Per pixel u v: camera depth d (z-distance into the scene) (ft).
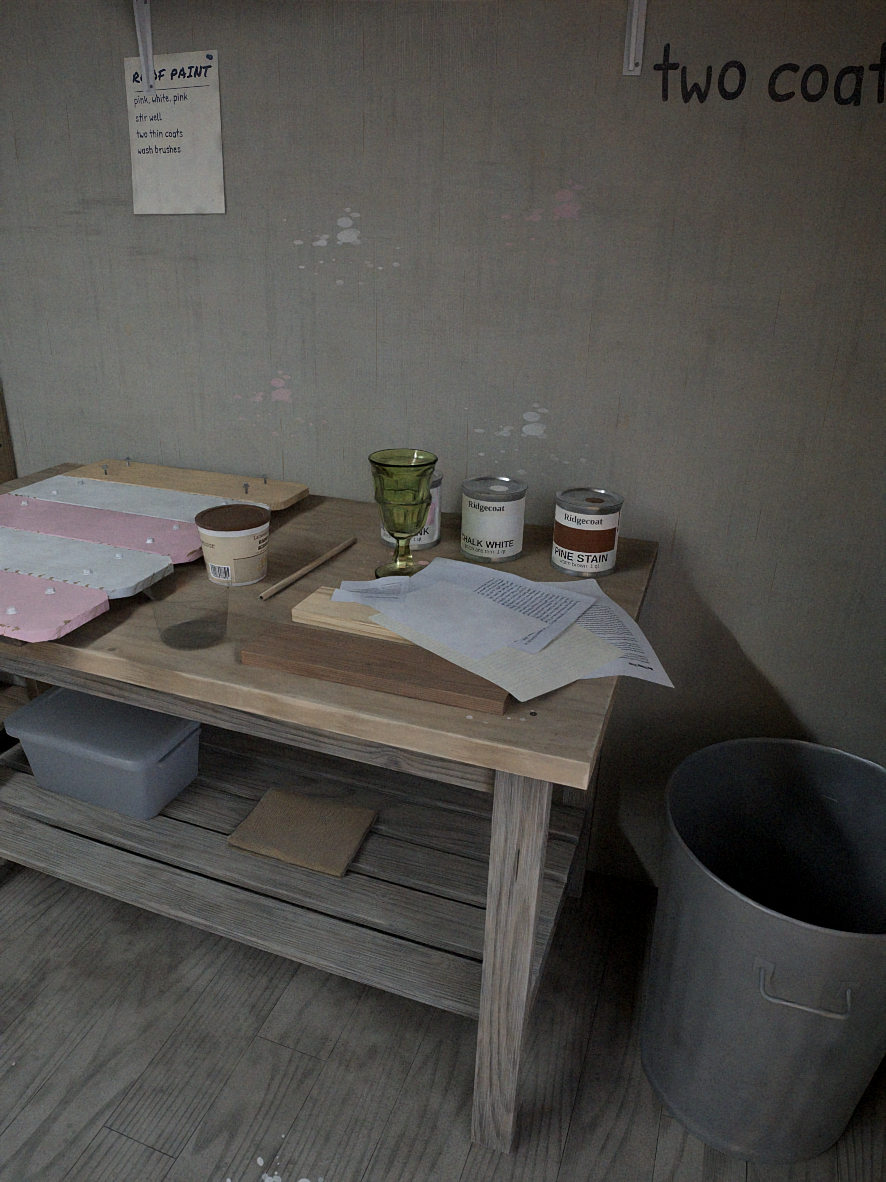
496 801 3.132
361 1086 4.292
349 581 4.103
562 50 3.997
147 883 4.574
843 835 4.389
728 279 4.147
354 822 5.045
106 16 4.704
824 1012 3.193
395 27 4.213
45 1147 3.885
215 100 4.678
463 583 3.973
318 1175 3.841
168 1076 4.293
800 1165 3.911
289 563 4.313
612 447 4.683
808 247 3.967
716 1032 3.711
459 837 5.031
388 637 3.516
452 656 3.275
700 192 4.038
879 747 4.805
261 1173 3.837
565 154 4.181
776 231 3.988
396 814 5.217
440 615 3.611
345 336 4.976
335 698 3.074
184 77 4.685
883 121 3.657
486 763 2.875
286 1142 3.988
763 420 4.349
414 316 4.784
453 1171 3.882
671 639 5.002
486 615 3.628
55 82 4.976
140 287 5.328
